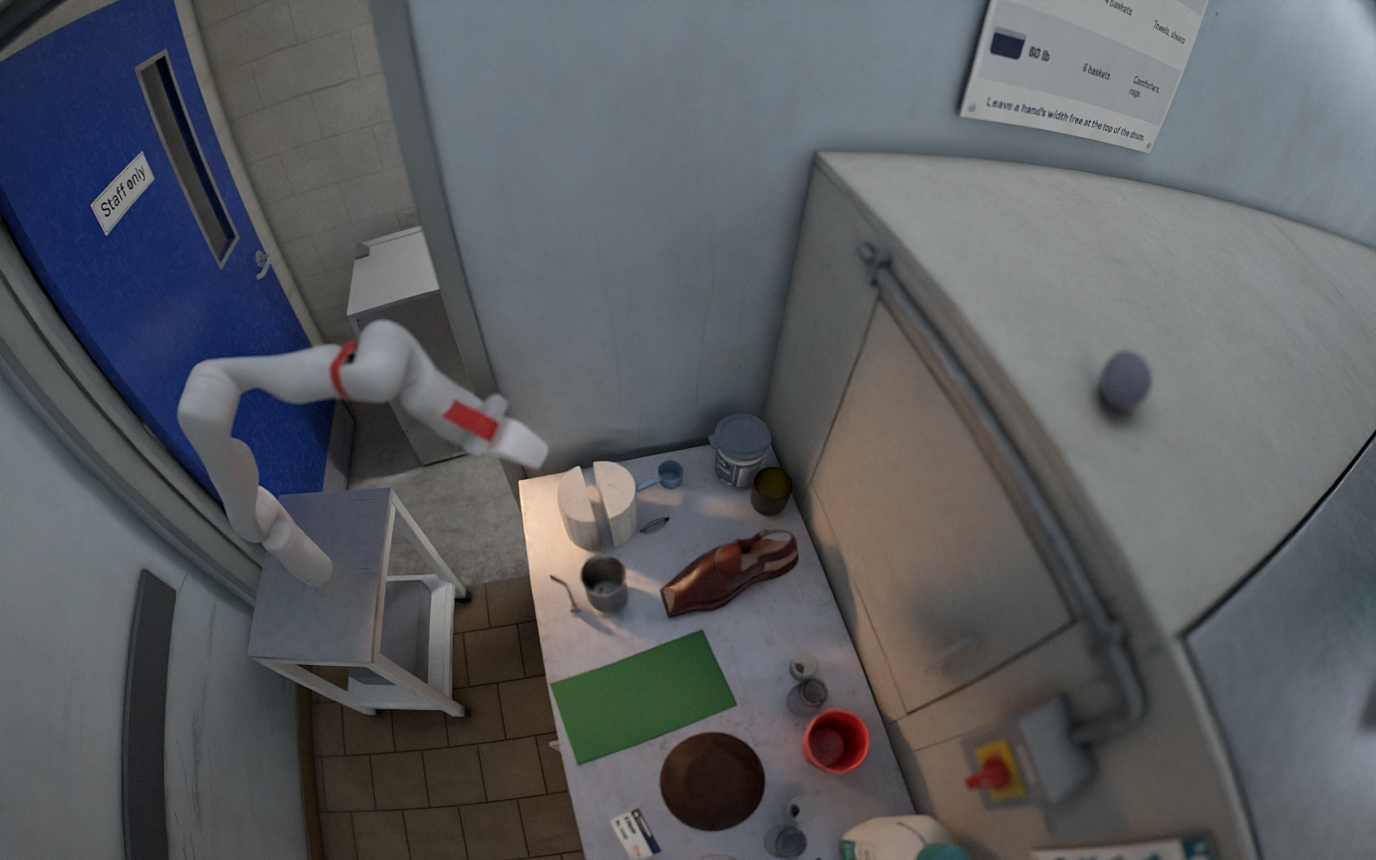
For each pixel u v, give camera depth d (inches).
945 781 27.47
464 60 21.97
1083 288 24.46
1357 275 42.52
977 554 23.65
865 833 26.77
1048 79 27.98
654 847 29.79
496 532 82.11
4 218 17.70
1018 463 19.61
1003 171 32.66
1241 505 16.30
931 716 28.89
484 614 74.11
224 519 49.63
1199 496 16.58
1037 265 25.25
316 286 84.99
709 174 31.02
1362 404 21.87
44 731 18.49
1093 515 16.42
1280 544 16.30
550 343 38.31
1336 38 21.50
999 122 31.31
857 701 36.13
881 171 30.07
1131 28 24.44
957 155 33.16
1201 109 31.23
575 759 33.24
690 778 31.15
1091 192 33.16
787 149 30.71
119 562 33.73
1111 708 15.42
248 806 40.76
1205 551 15.05
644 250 34.30
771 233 35.60
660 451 51.91
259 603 43.23
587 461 50.23
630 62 24.45
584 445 48.30
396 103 22.25
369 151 70.39
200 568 47.04
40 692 19.57
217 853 32.23
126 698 29.09
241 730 45.40
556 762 62.43
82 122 23.75
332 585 45.34
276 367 24.18
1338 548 14.41
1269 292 29.08
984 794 19.60
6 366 20.83
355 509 50.44
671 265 35.78
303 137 64.27
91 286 28.44
